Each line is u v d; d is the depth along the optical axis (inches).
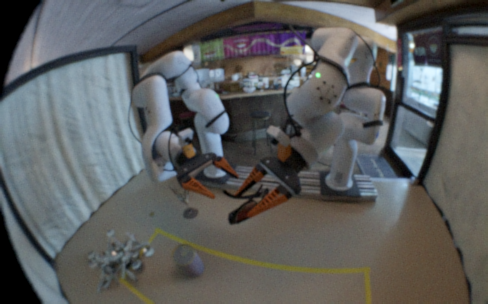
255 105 112.77
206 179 30.43
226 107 110.00
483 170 8.61
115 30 61.10
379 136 121.89
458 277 5.96
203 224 22.95
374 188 27.79
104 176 25.71
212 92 22.94
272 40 140.93
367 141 19.97
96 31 46.29
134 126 33.60
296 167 13.03
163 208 25.43
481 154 9.41
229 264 17.20
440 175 20.02
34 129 7.09
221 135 123.75
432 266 10.58
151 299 10.95
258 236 21.17
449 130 17.83
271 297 13.30
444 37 11.92
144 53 159.67
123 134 30.25
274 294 13.62
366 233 19.39
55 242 8.69
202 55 160.16
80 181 18.73
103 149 25.19
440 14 21.86
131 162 33.25
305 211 24.88
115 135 28.64
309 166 13.31
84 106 19.08
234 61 285.49
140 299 10.38
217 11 90.11
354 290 12.46
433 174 22.69
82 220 17.72
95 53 16.86
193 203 27.04
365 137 19.85
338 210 24.29
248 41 145.34
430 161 22.94
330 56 11.81
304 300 12.62
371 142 19.85
